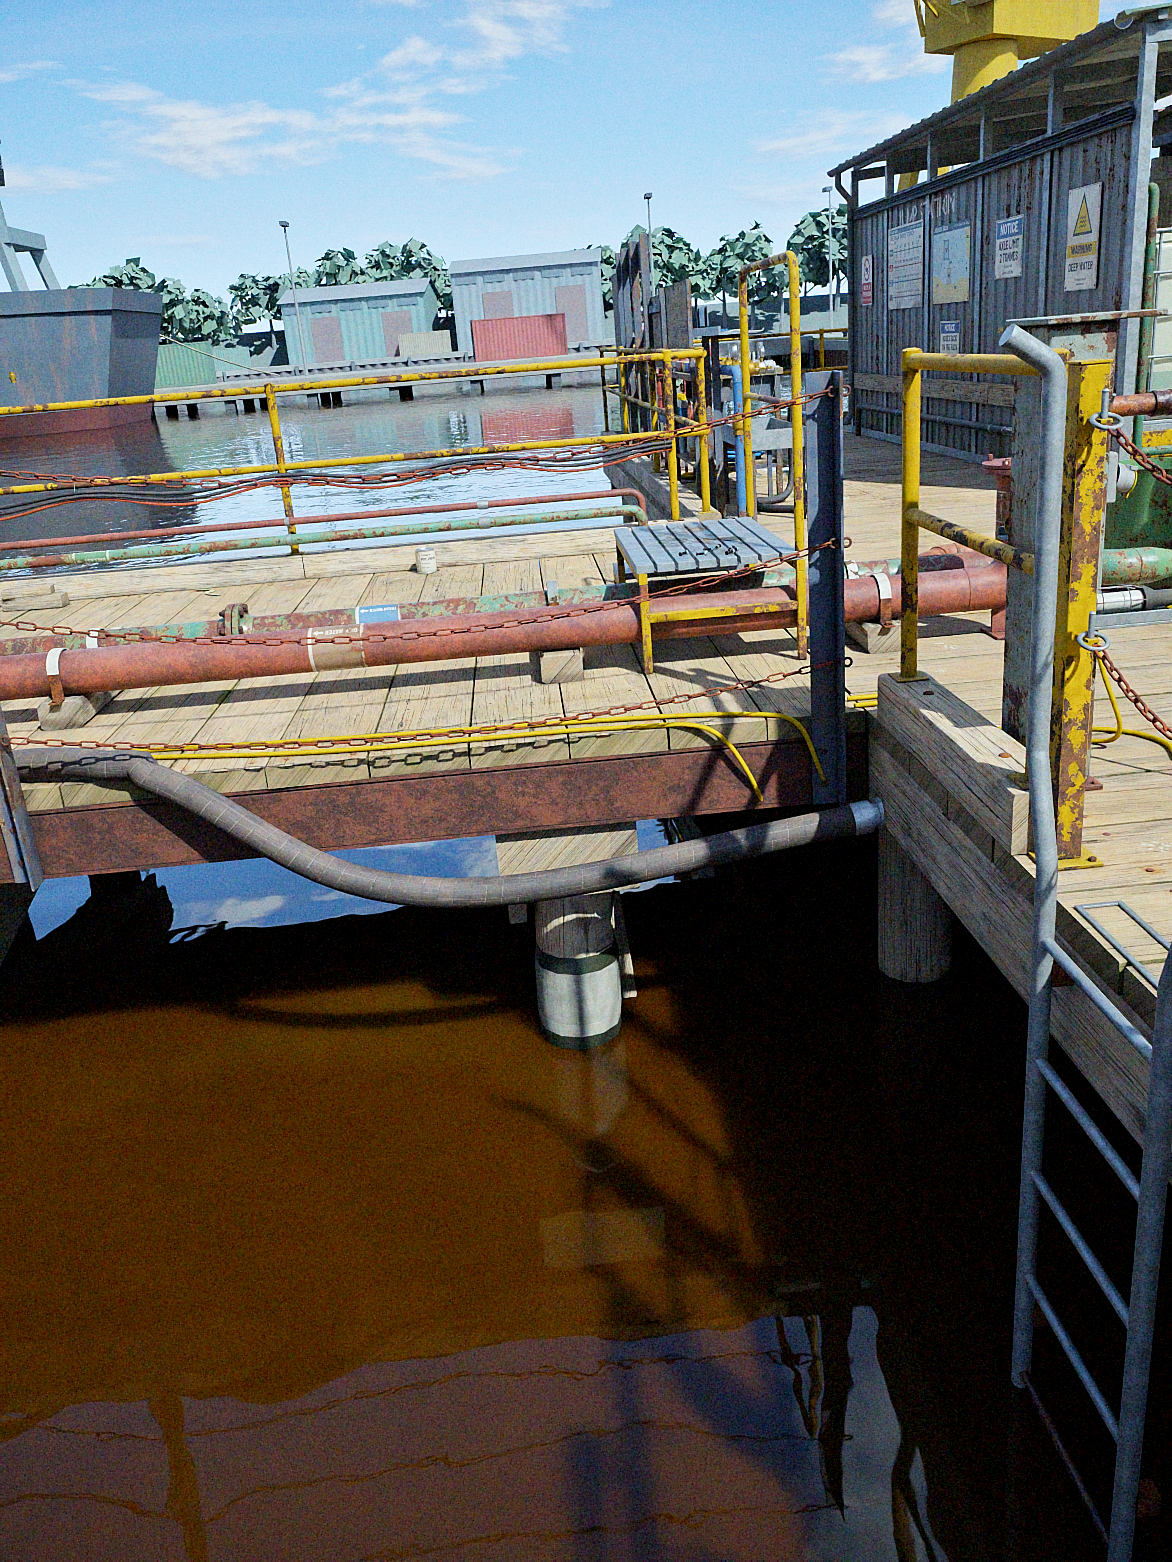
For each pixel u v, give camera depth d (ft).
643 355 22.236
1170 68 25.811
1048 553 7.411
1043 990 8.160
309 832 12.693
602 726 12.674
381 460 22.500
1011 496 9.960
